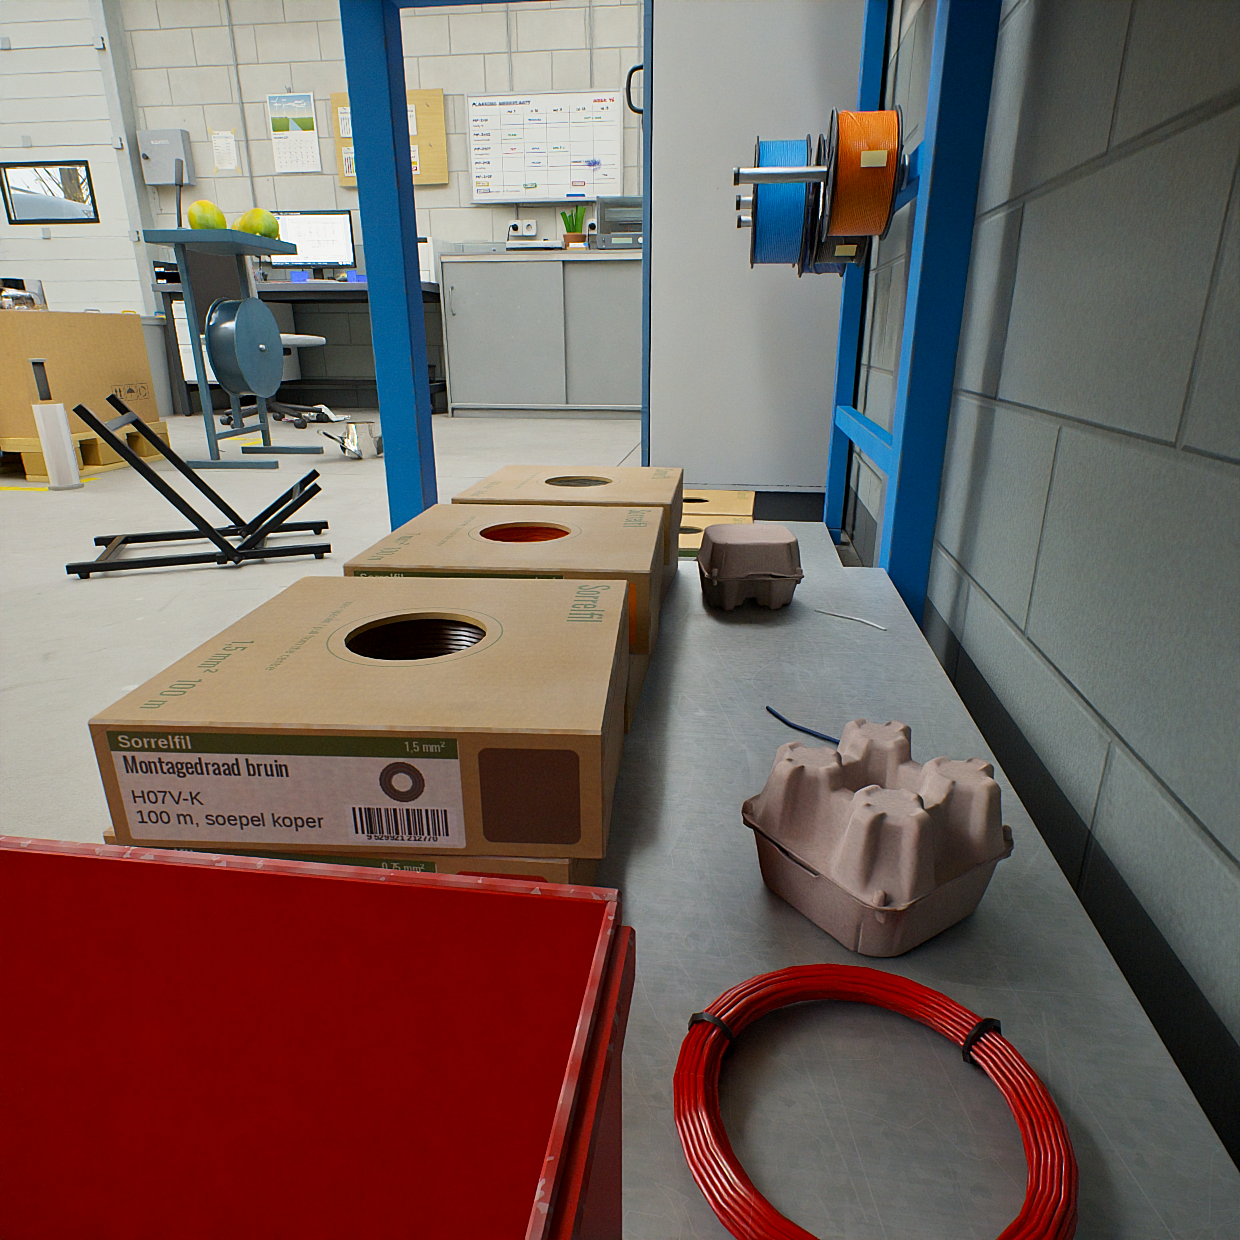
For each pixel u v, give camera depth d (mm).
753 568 814
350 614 454
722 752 553
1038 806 716
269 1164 221
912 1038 329
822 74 1737
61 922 202
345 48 887
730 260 1880
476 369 4758
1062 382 707
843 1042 327
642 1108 299
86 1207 238
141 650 1294
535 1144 205
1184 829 489
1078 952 374
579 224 4875
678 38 1751
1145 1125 292
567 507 733
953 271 879
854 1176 275
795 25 1715
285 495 1962
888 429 1503
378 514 2267
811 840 391
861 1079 310
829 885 368
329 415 4611
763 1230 243
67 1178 235
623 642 459
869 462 1739
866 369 1841
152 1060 214
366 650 453
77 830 825
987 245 948
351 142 4966
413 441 1021
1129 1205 266
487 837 339
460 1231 220
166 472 2954
